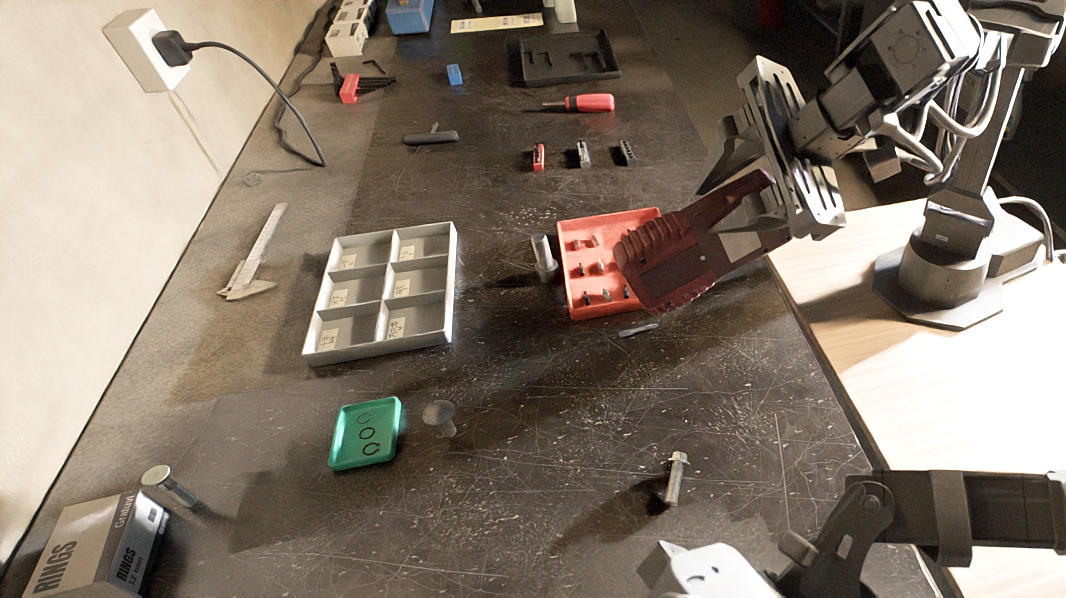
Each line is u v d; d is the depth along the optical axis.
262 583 0.523
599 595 0.516
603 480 0.594
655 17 3.857
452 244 0.835
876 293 0.963
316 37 1.423
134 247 0.764
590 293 0.783
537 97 1.197
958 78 0.735
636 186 0.968
